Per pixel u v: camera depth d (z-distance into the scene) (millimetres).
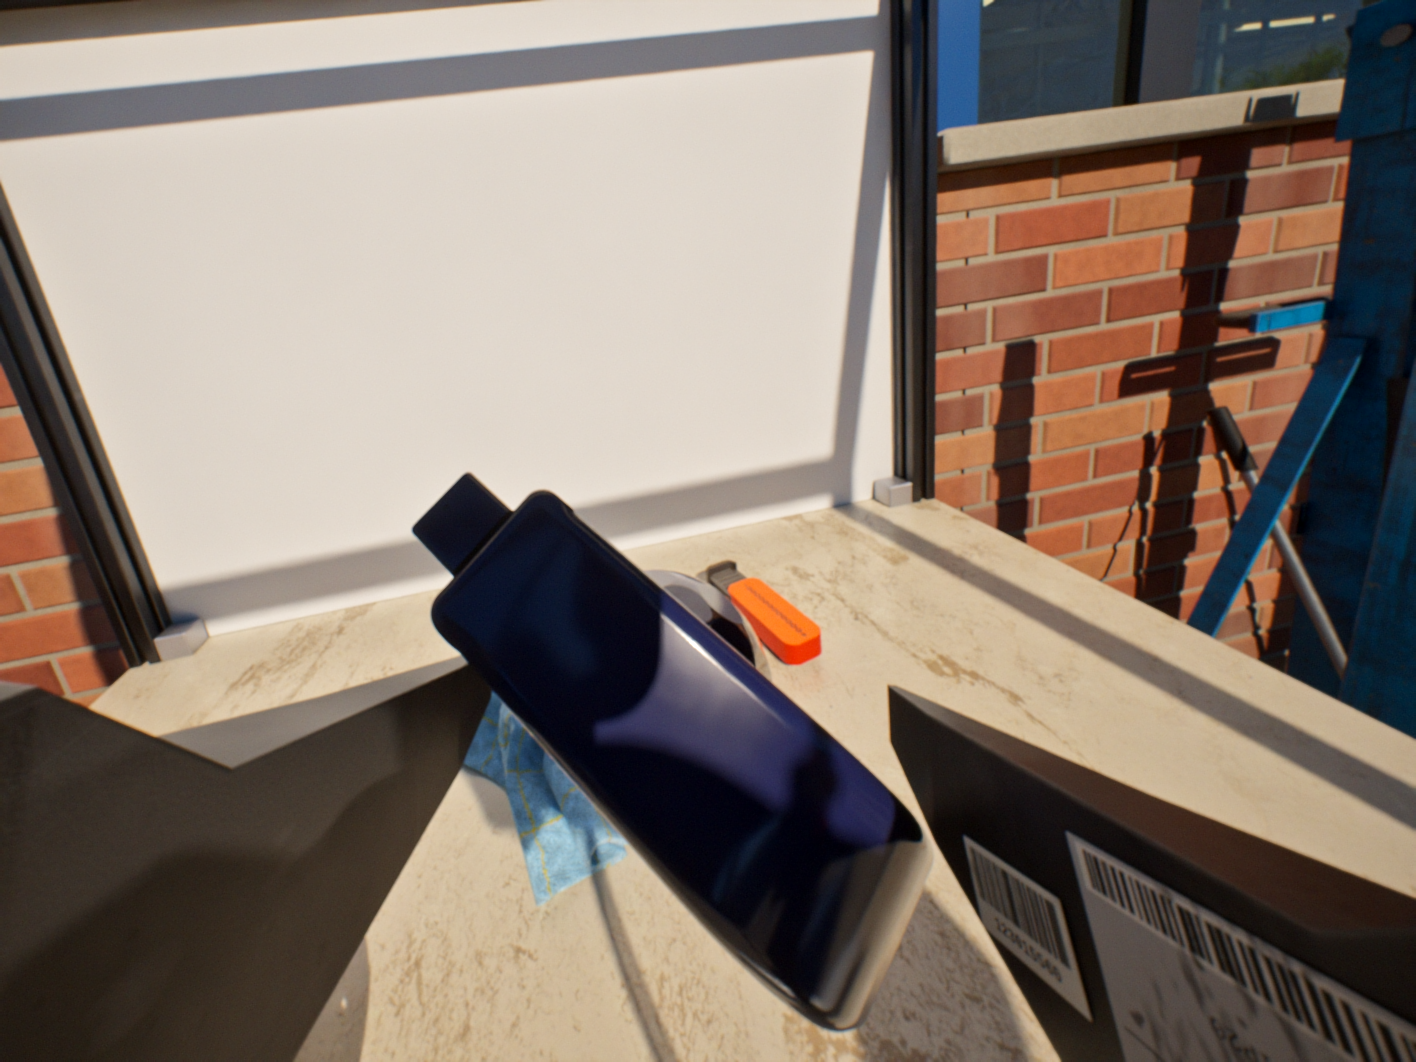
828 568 645
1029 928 55
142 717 563
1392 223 653
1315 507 764
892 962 283
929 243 687
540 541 83
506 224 642
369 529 699
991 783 61
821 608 574
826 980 61
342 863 61
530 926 324
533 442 706
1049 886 53
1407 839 302
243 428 648
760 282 705
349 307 636
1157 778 354
